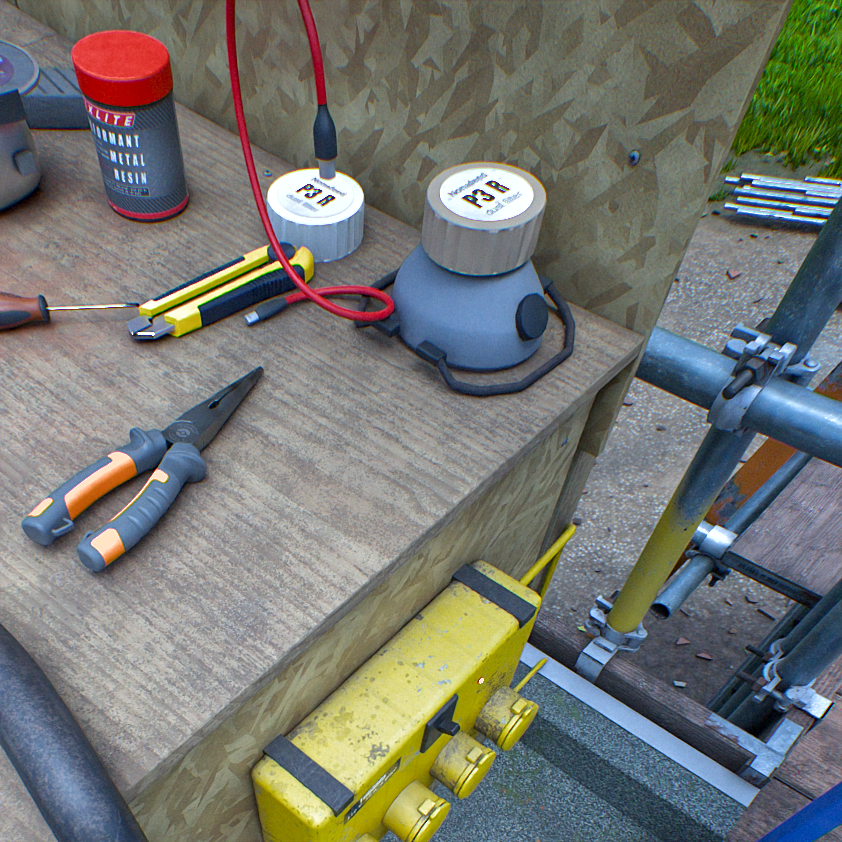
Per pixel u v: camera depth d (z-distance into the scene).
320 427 0.573
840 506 1.646
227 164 0.761
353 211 0.666
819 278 0.744
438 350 0.588
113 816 0.381
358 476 0.546
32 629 0.472
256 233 0.703
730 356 0.829
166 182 0.688
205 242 0.695
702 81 0.516
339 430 0.571
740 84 0.505
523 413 0.581
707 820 1.111
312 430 0.571
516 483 0.653
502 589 0.659
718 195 7.063
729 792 1.131
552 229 0.629
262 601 0.486
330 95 0.694
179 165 0.692
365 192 0.726
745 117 7.684
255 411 0.581
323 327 0.635
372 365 0.611
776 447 1.537
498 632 0.637
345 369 0.608
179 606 0.483
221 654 0.464
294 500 0.533
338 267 0.678
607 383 0.677
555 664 1.248
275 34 0.698
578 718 1.199
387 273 0.674
